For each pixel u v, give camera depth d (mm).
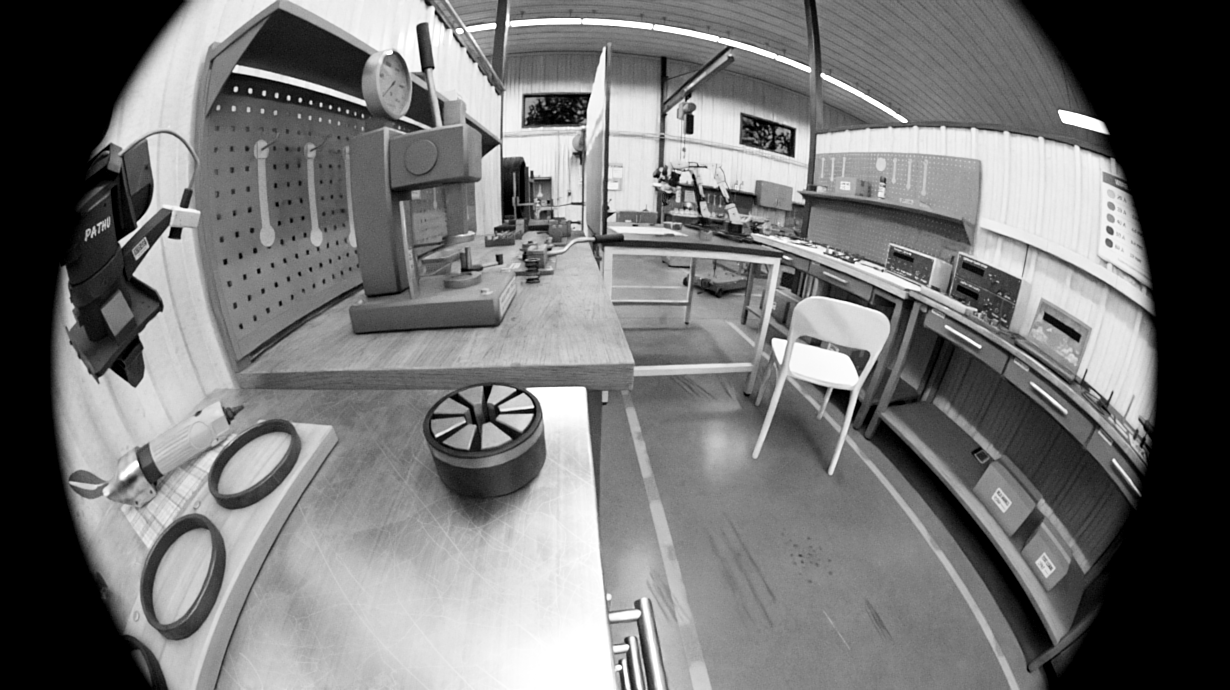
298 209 435
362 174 375
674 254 1518
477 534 180
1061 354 421
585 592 152
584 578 160
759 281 5026
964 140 880
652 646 175
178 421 206
